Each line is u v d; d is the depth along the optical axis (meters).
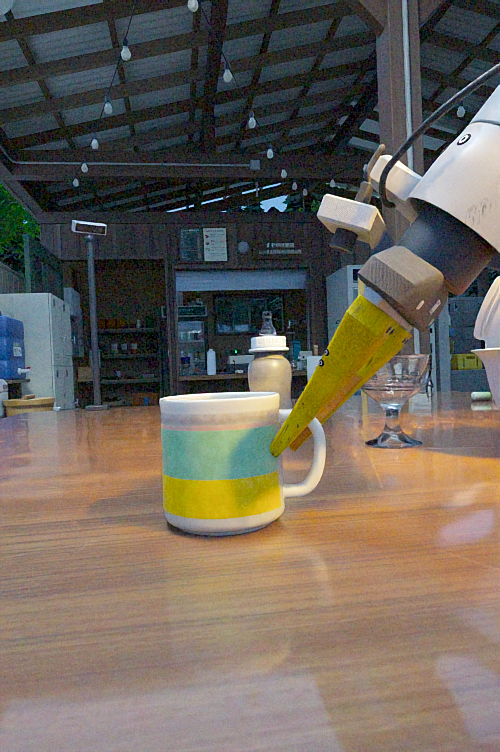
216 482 0.320
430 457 0.558
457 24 4.325
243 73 4.516
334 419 0.967
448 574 0.256
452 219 0.292
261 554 0.293
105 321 6.901
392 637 0.200
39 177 4.279
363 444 0.664
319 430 0.348
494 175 0.273
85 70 3.582
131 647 0.201
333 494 0.420
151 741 0.149
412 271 0.266
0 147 3.896
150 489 0.464
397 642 0.196
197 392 5.122
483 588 0.239
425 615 0.216
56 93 3.979
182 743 0.148
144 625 0.217
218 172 4.441
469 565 0.266
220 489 0.320
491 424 0.805
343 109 5.679
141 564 0.286
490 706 0.158
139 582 0.262
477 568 0.262
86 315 6.662
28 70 3.494
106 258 4.968
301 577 0.260
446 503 0.380
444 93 5.275
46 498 0.447
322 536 0.319
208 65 3.773
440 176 0.290
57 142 4.750
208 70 3.836
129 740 0.150
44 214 4.878
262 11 3.726
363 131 6.187
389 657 0.187
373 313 0.279
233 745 0.147
